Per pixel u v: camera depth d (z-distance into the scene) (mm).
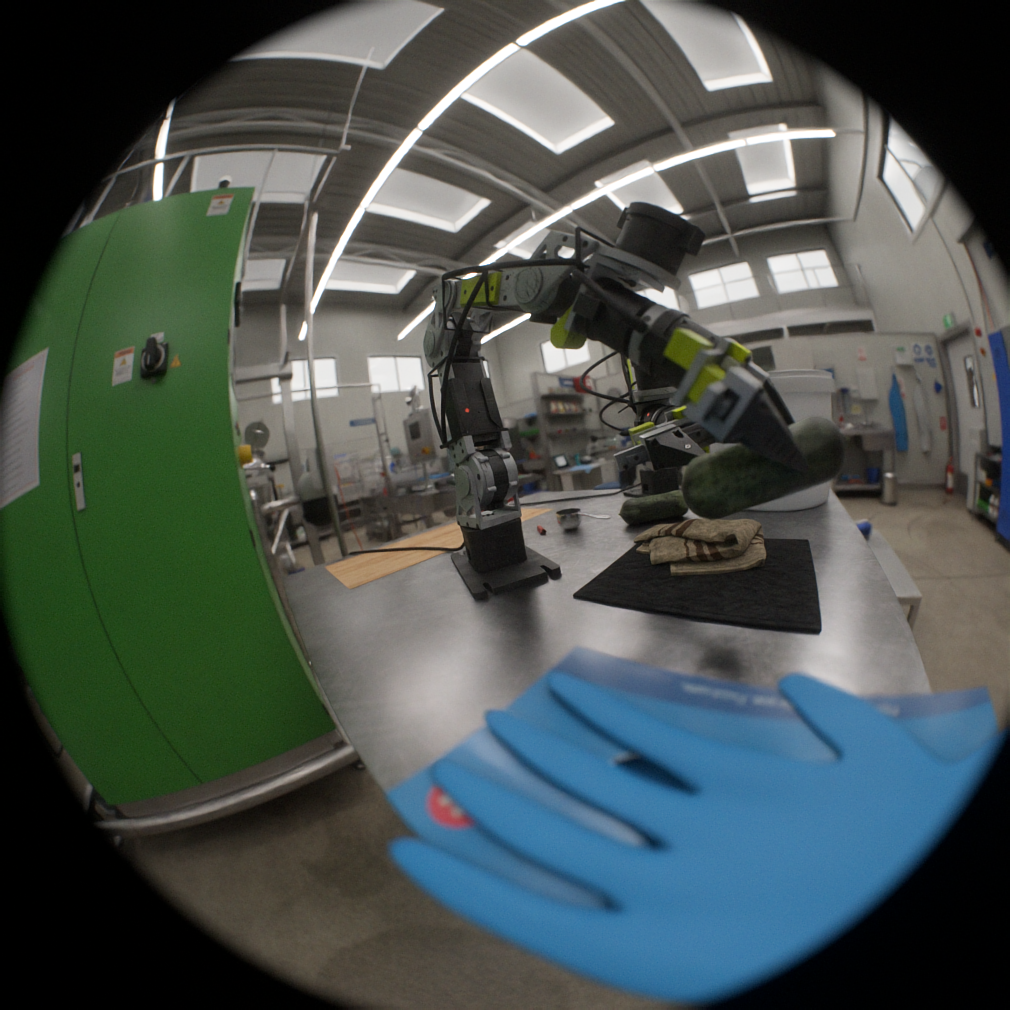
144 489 435
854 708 60
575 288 267
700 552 356
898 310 2103
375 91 1279
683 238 168
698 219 5031
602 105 2040
